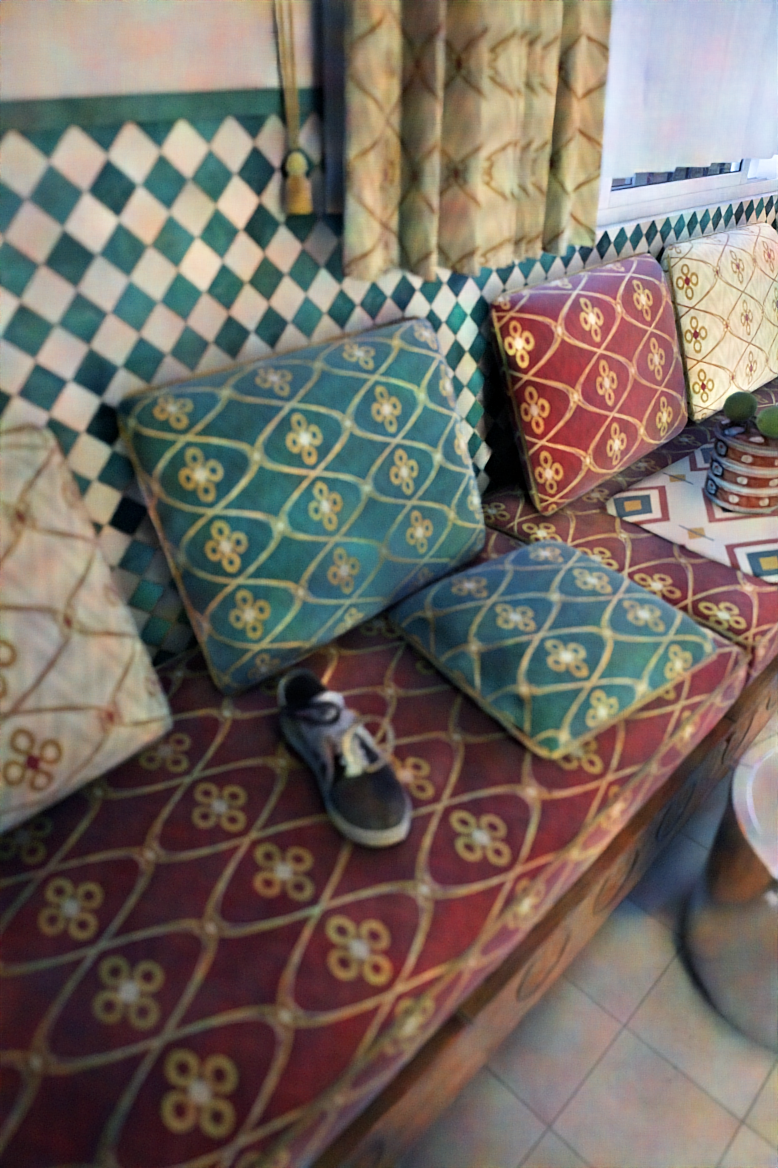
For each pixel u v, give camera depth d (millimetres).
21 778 836
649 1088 1086
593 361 1478
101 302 930
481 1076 1104
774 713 1722
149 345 999
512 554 1216
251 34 922
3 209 809
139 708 940
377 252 1025
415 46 923
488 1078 1102
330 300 1185
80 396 960
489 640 1034
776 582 1351
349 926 808
